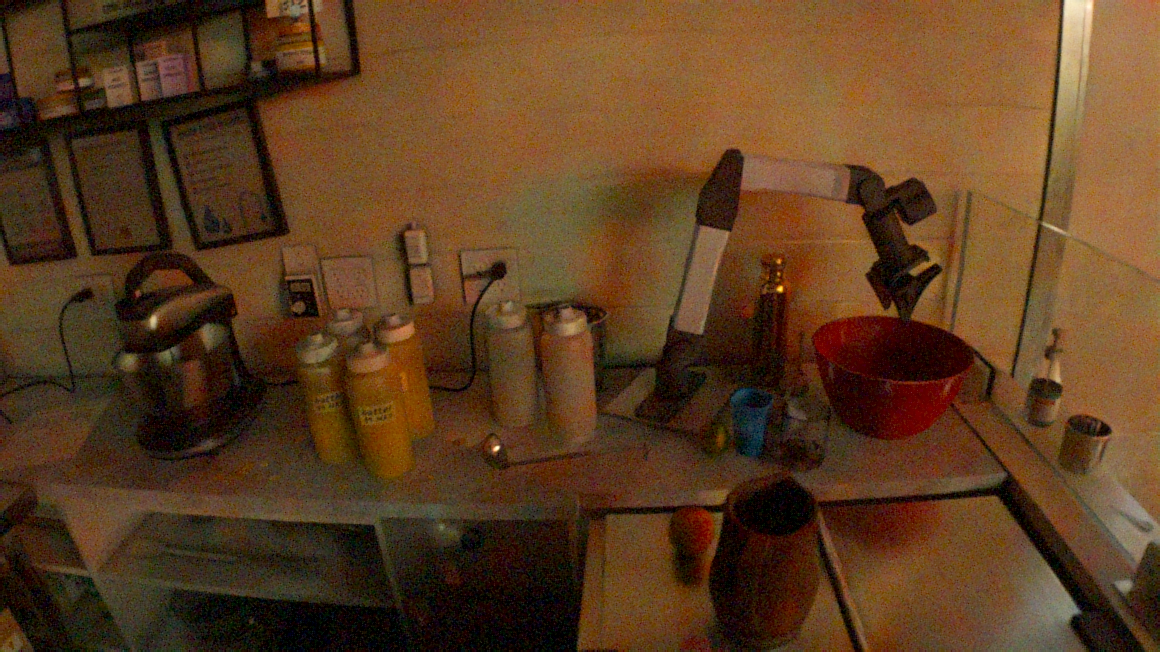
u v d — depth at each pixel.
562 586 1.132
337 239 1.383
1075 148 1.188
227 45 1.229
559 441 1.185
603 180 1.302
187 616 1.431
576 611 1.155
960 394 1.225
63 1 1.012
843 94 1.201
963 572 0.822
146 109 1.287
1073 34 1.099
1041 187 1.234
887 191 1.085
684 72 1.209
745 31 1.172
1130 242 1.328
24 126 1.115
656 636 0.783
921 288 1.110
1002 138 1.204
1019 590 0.775
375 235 1.374
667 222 1.327
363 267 1.397
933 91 1.183
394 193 1.337
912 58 1.162
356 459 1.160
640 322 1.414
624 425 1.223
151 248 1.393
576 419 1.253
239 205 1.348
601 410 1.278
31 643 1.490
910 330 1.212
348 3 1.176
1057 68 1.138
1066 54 1.116
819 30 1.159
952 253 1.307
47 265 1.451
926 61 1.161
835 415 1.202
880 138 1.228
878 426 1.068
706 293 1.175
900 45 1.155
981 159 1.225
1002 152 1.215
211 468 1.144
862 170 1.048
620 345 1.438
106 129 1.286
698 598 0.837
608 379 1.396
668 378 1.243
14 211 1.381
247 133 1.284
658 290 1.384
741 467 1.076
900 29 1.143
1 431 1.292
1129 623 0.671
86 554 1.217
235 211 1.353
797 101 1.215
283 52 1.089
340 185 1.336
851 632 0.755
